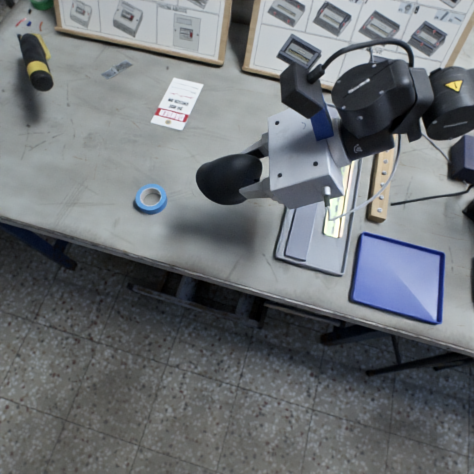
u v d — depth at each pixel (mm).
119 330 1345
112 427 1212
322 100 338
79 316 1363
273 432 1216
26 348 1311
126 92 759
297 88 315
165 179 671
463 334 565
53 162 683
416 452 1197
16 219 632
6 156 687
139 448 1188
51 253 1234
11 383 1261
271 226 636
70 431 1204
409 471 1175
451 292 592
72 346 1318
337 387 1277
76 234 623
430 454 1196
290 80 326
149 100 750
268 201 656
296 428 1222
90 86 764
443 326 569
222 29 742
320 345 1336
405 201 655
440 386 1284
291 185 398
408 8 643
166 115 733
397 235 633
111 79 774
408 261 608
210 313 1324
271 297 593
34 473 1153
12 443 1186
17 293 1394
